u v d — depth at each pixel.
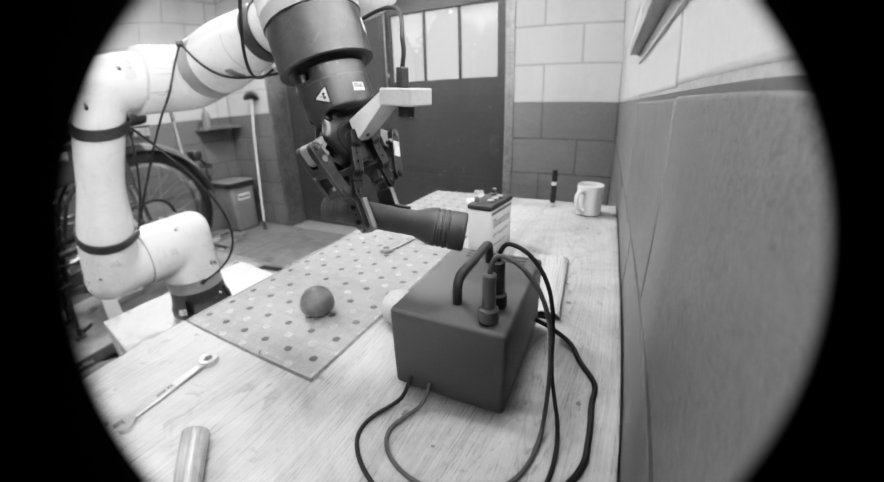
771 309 0.104
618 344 0.491
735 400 0.117
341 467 0.325
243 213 3.698
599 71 2.123
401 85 0.302
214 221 3.743
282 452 0.338
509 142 2.518
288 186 3.727
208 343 0.509
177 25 2.997
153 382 0.421
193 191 1.690
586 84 2.182
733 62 0.159
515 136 2.491
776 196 0.110
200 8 3.169
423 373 0.403
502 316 0.369
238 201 3.617
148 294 1.526
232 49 0.493
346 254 0.826
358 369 0.461
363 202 0.353
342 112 0.338
